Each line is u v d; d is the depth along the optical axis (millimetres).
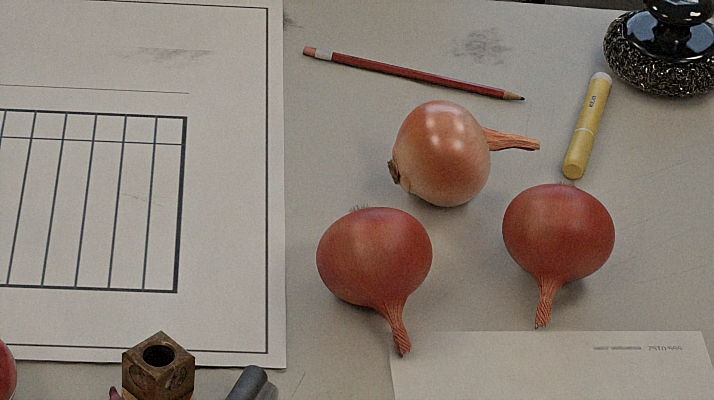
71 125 1328
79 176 1284
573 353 1184
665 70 1402
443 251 1255
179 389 1109
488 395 1149
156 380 1086
